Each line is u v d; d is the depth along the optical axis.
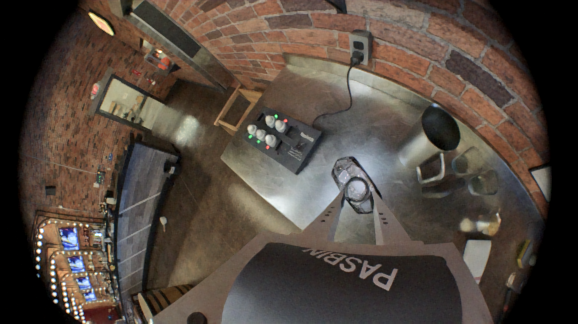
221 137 2.061
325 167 0.484
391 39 0.244
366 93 0.469
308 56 0.523
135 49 1.930
